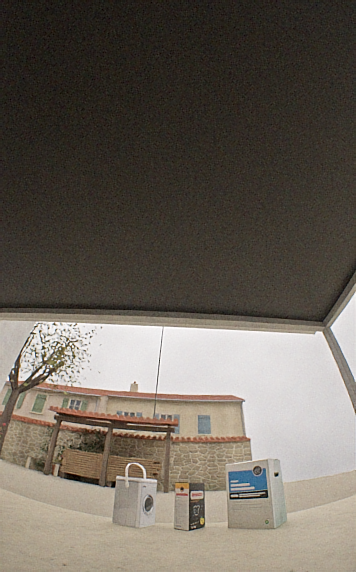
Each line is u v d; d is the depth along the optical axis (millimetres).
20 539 327
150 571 326
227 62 225
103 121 319
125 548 469
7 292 693
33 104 253
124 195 466
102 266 634
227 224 532
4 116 252
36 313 749
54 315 759
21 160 351
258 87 262
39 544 341
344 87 218
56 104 268
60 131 319
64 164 384
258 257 608
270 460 913
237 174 425
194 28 167
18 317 764
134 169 416
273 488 817
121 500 876
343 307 710
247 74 242
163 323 825
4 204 432
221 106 303
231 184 446
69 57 189
